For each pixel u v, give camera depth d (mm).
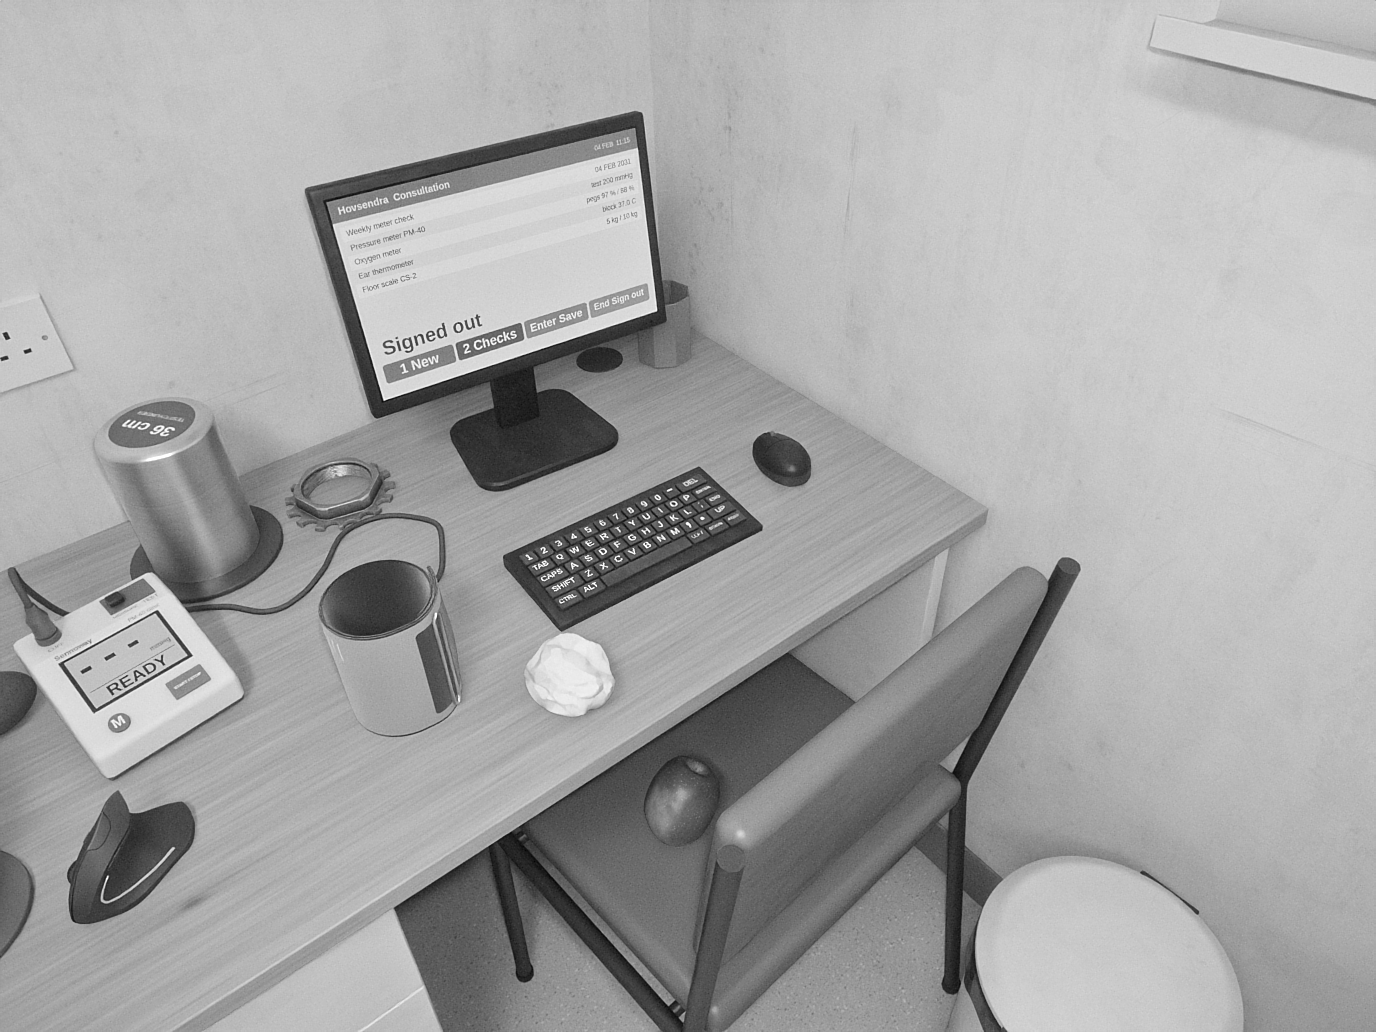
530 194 1116
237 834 876
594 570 1098
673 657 1021
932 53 1013
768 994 1495
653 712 968
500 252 1126
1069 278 996
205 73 1044
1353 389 828
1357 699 941
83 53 970
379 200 1033
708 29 1256
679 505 1175
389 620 987
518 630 1054
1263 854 1106
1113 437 1034
